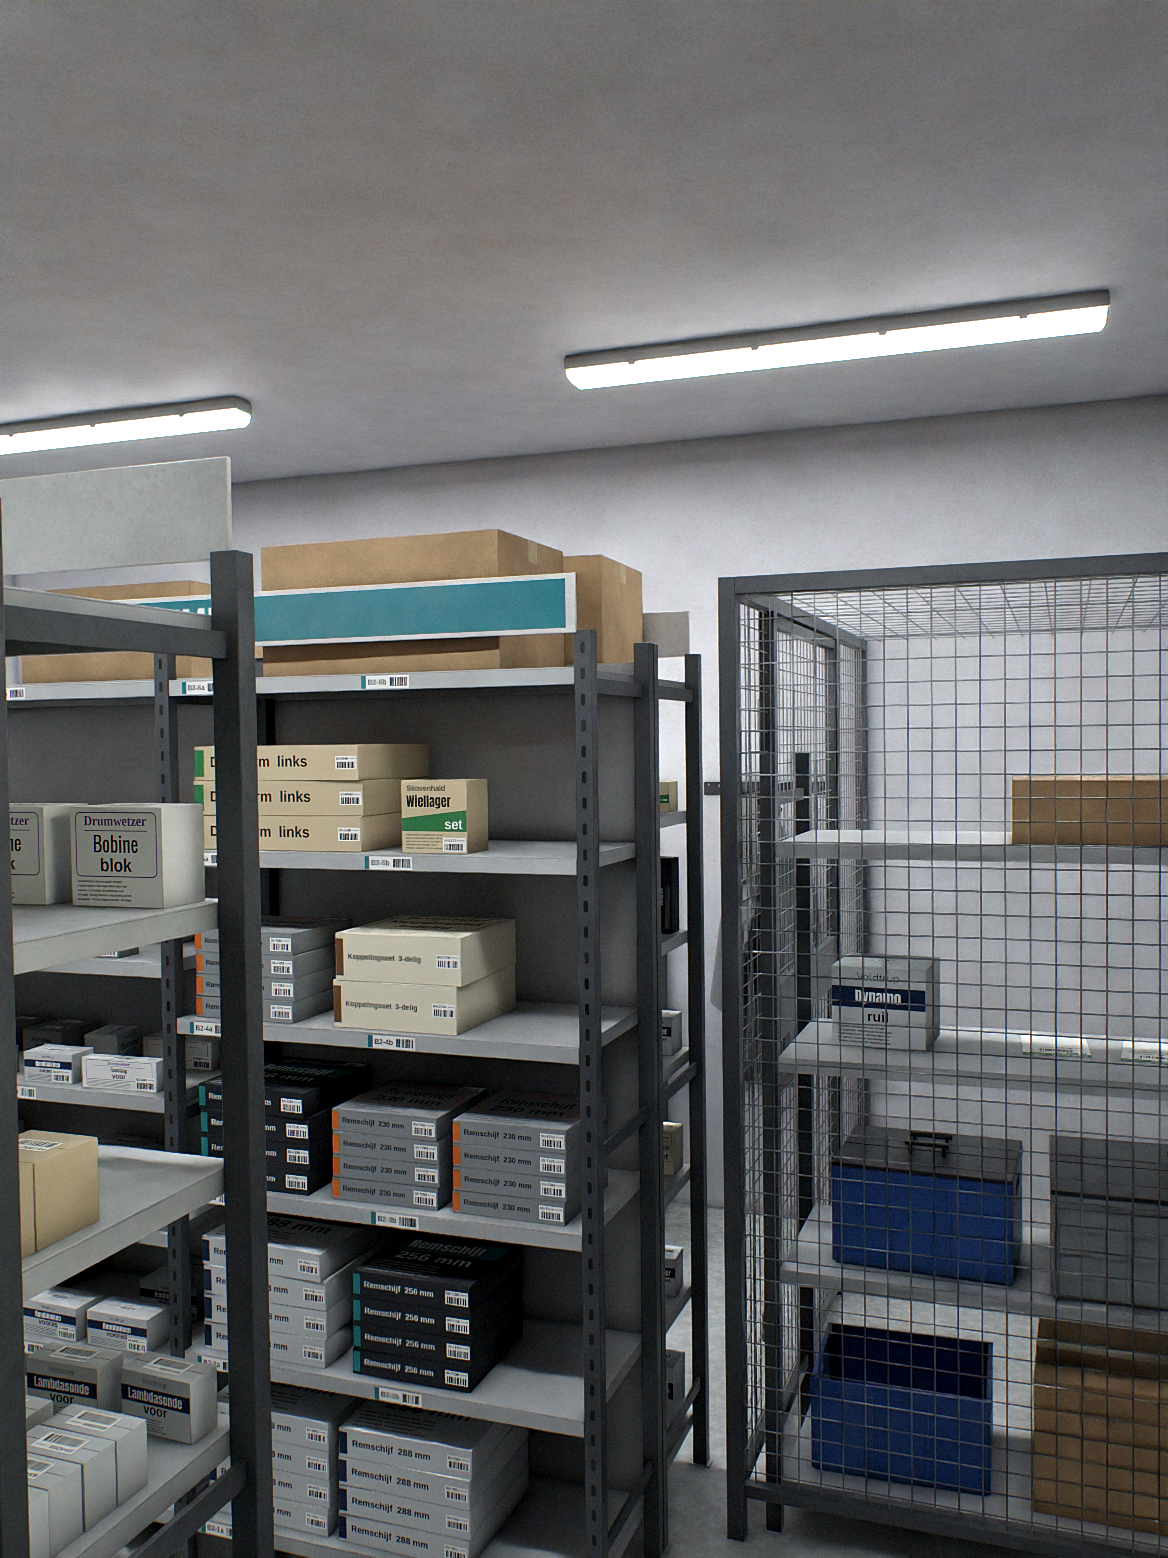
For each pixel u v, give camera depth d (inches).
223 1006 57.12
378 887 122.92
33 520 61.13
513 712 117.58
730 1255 116.41
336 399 172.19
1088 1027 181.47
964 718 185.71
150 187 106.36
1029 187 108.56
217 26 82.74
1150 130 98.61
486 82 90.18
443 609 101.82
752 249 121.48
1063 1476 111.28
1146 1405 108.71
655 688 113.25
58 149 99.42
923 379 166.24
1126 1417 109.31
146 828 54.91
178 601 110.25
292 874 126.10
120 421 175.79
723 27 83.61
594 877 98.56
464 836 103.51
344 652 106.57
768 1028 116.60
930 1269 115.08
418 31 83.62
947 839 117.25
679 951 201.39
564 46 85.65
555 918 116.88
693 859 127.27
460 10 81.29
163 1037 112.55
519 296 133.43
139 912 53.84
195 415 171.73
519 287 130.80
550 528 206.24
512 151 100.74
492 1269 108.77
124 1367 58.04
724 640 114.65
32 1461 50.44
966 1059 114.82
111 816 55.44
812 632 150.64
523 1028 106.31
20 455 202.54
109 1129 134.68
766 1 80.73
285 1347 110.63
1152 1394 108.77
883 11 82.01
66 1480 49.48
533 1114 106.01
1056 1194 107.41
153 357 152.64
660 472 199.77
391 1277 107.06
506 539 102.77
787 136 98.83
